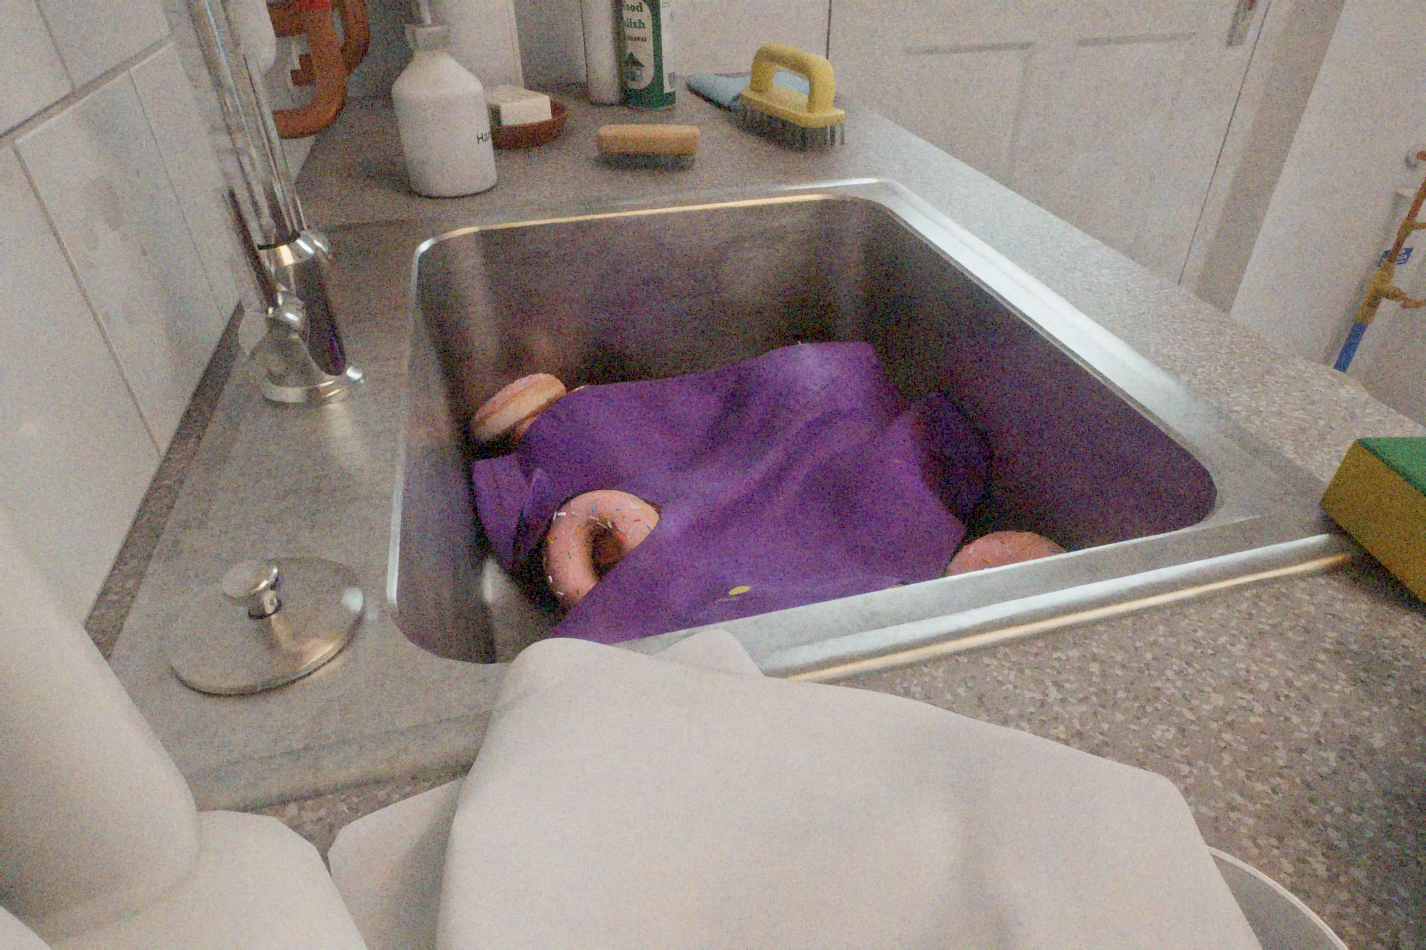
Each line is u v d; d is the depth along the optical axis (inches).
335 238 25.66
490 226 26.52
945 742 9.40
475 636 20.17
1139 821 7.27
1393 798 10.28
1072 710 11.36
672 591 20.89
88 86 15.56
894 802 8.36
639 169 31.56
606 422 26.11
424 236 25.75
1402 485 12.95
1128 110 59.12
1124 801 7.50
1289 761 10.70
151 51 18.85
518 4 42.47
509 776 8.21
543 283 27.77
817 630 12.45
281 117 25.89
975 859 7.48
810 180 30.36
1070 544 20.18
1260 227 62.89
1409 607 12.90
